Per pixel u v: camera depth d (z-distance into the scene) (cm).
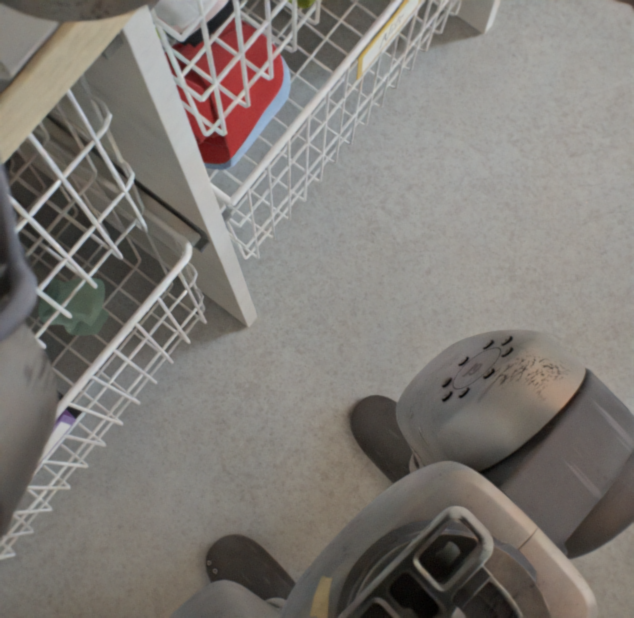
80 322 114.1
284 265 129.6
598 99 133.5
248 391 126.6
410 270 129.4
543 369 56.1
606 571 122.3
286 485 124.4
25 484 19.8
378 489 124.2
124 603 122.0
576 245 129.9
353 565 48.1
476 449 56.4
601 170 131.7
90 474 124.8
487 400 55.8
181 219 88.3
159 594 122.1
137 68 54.5
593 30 135.3
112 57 56.2
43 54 38.6
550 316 128.2
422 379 66.4
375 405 124.0
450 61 134.7
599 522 55.2
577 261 129.5
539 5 136.0
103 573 122.7
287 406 126.2
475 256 129.7
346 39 135.3
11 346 19.9
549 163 131.9
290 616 48.6
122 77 58.6
